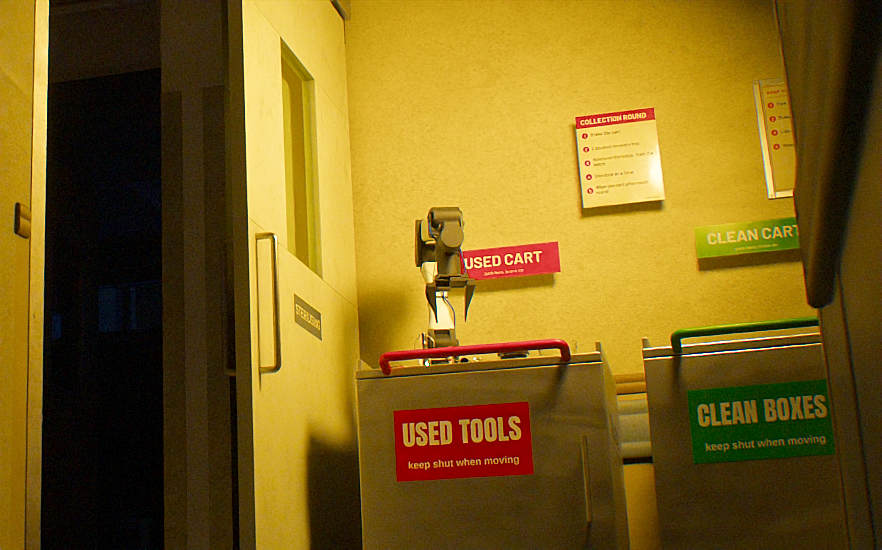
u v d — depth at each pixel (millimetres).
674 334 3249
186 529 3260
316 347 3752
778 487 3134
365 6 4535
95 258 5822
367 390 3487
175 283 3440
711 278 3956
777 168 3976
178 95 3580
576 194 4148
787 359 3203
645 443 3871
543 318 4079
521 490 3309
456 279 3704
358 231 4334
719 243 3924
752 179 3994
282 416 3405
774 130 4008
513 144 4252
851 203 1321
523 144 4242
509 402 3375
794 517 3105
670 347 3300
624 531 3562
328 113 4166
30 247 2455
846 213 1383
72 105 6951
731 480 3172
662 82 4156
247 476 3169
